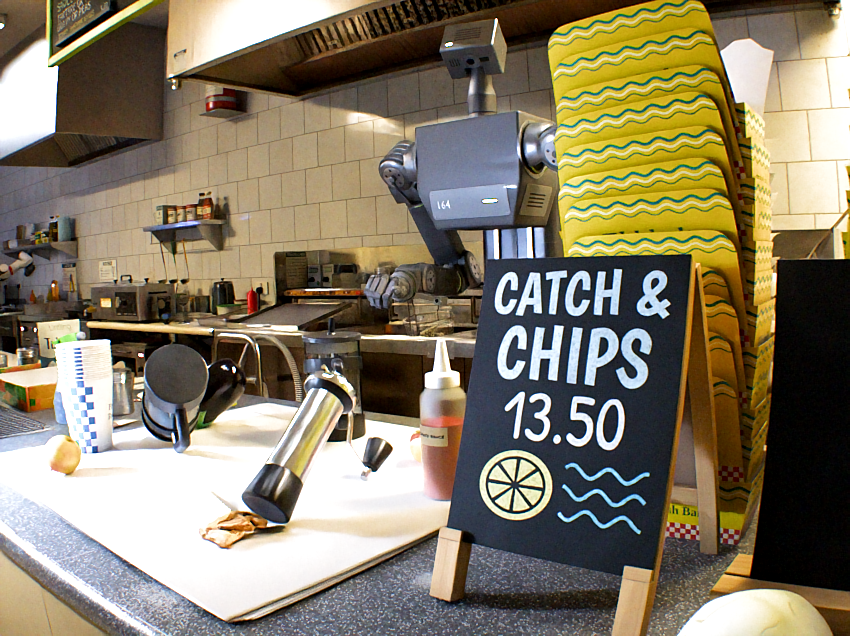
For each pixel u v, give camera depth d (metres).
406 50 3.426
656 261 0.568
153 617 0.576
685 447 0.644
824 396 0.526
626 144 0.687
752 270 0.647
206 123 4.522
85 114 4.317
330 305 3.444
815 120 2.381
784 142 2.467
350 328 3.190
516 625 0.563
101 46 4.371
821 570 0.505
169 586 0.629
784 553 0.529
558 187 1.617
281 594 0.621
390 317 3.281
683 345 0.537
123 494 0.909
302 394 3.048
